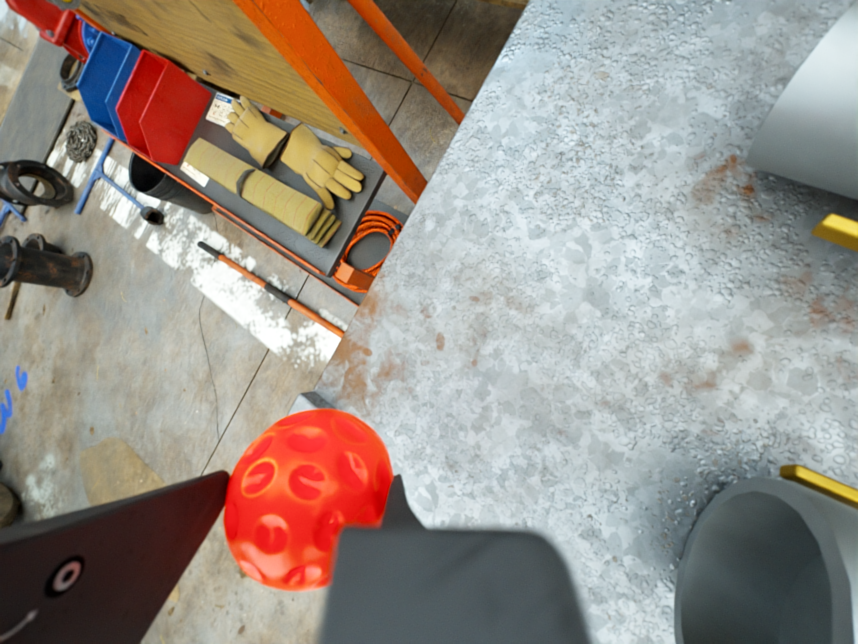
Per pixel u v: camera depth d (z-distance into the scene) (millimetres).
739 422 199
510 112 268
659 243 223
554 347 238
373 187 763
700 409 206
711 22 227
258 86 717
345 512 112
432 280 276
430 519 255
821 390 188
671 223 222
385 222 1200
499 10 1275
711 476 201
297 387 1404
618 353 224
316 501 109
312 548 107
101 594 83
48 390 2020
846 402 185
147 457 1666
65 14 1390
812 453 187
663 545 205
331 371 299
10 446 2095
